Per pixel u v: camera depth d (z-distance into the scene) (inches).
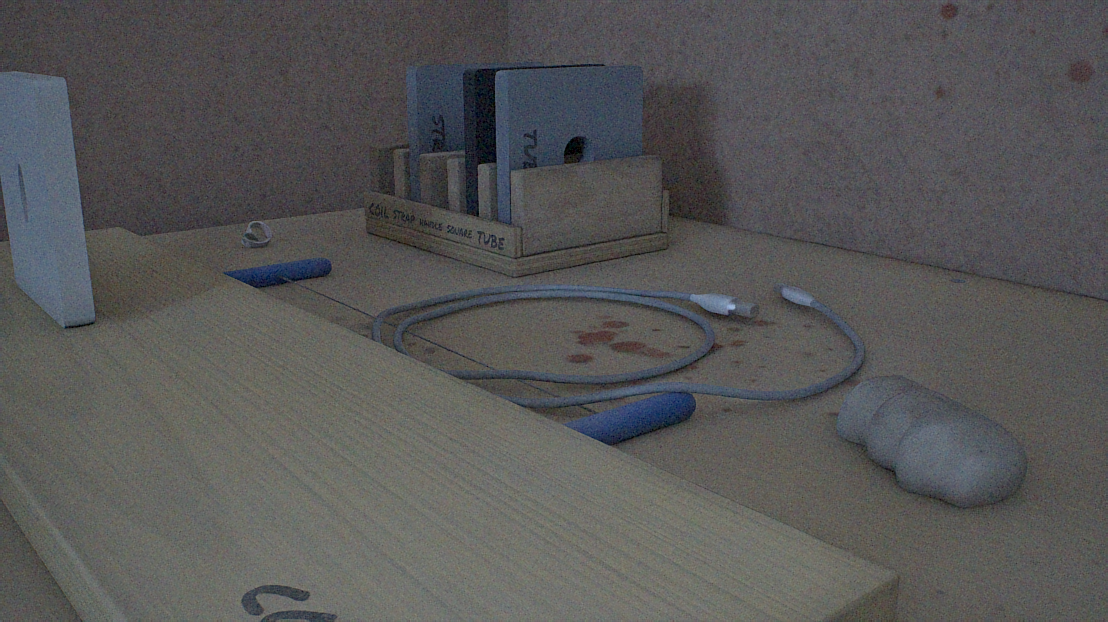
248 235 27.89
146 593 9.28
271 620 8.82
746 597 9.17
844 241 27.10
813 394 16.11
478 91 24.59
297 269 23.68
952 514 12.30
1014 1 22.42
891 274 24.06
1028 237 23.12
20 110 17.44
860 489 12.99
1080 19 21.38
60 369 15.41
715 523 10.55
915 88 24.70
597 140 25.44
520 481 11.55
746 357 18.17
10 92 17.88
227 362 15.70
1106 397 16.07
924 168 24.89
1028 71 22.45
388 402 14.00
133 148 29.73
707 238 28.19
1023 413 15.45
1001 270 23.77
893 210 25.77
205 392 14.41
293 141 32.76
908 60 24.72
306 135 32.99
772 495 12.86
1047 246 22.80
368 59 33.79
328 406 13.86
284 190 32.91
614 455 12.23
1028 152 22.78
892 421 13.41
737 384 16.82
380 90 34.29
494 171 24.55
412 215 27.03
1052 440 14.44
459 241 25.48
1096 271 22.03
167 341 16.76
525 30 36.15
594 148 25.43
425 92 26.75
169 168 30.50
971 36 23.35
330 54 32.93
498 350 18.66
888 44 25.07
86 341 16.79
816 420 15.27
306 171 33.24
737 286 23.05
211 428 13.12
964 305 21.39
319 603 9.12
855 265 24.97
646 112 32.11
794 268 24.70
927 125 24.62
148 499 11.14
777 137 28.25
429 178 26.60
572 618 8.87
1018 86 22.69
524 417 13.43
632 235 25.93
